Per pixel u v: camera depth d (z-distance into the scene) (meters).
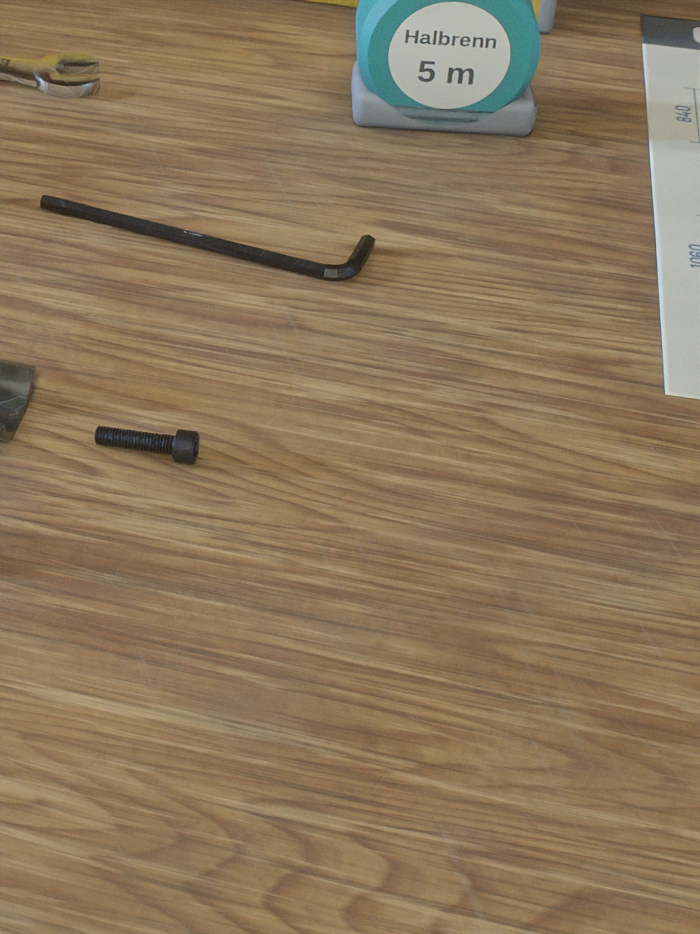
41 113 0.728
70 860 0.424
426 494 0.535
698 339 0.600
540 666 0.476
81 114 0.727
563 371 0.585
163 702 0.466
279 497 0.533
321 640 0.485
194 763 0.449
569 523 0.524
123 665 0.477
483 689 0.470
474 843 0.428
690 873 0.420
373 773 0.446
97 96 0.740
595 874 0.420
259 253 0.634
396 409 0.569
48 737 0.456
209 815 0.435
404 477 0.541
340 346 0.597
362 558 0.512
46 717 0.462
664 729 0.458
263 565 0.509
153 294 0.621
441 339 0.600
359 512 0.528
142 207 0.669
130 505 0.530
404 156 0.700
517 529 0.522
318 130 0.717
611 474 0.542
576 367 0.587
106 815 0.435
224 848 0.427
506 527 0.522
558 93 0.744
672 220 0.661
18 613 0.493
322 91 0.745
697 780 0.444
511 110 0.706
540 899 0.414
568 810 0.436
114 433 0.550
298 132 0.716
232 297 0.620
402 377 0.582
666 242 0.648
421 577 0.505
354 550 0.514
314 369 0.586
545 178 0.687
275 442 0.555
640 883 0.418
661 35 0.789
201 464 0.546
